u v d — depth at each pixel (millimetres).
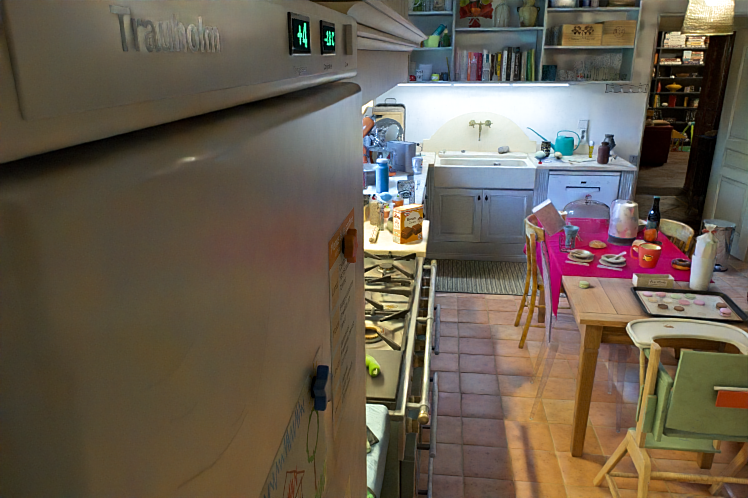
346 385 640
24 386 150
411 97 5473
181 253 225
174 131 250
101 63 176
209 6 254
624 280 2809
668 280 2701
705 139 6192
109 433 179
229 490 286
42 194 151
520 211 5090
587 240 3408
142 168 197
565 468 2623
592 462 2660
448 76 5229
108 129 185
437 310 2683
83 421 166
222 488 277
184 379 231
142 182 195
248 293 305
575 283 2775
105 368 176
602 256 3037
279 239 359
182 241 225
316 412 484
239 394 296
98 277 171
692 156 7954
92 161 183
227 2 274
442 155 5406
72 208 159
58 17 156
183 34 229
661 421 1956
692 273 2688
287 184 373
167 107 222
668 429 2000
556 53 5197
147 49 202
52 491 161
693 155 7884
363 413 803
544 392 3211
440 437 2838
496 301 4392
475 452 2730
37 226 146
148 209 198
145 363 200
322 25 470
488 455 2710
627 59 4955
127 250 186
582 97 5291
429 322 2141
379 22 1148
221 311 268
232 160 275
